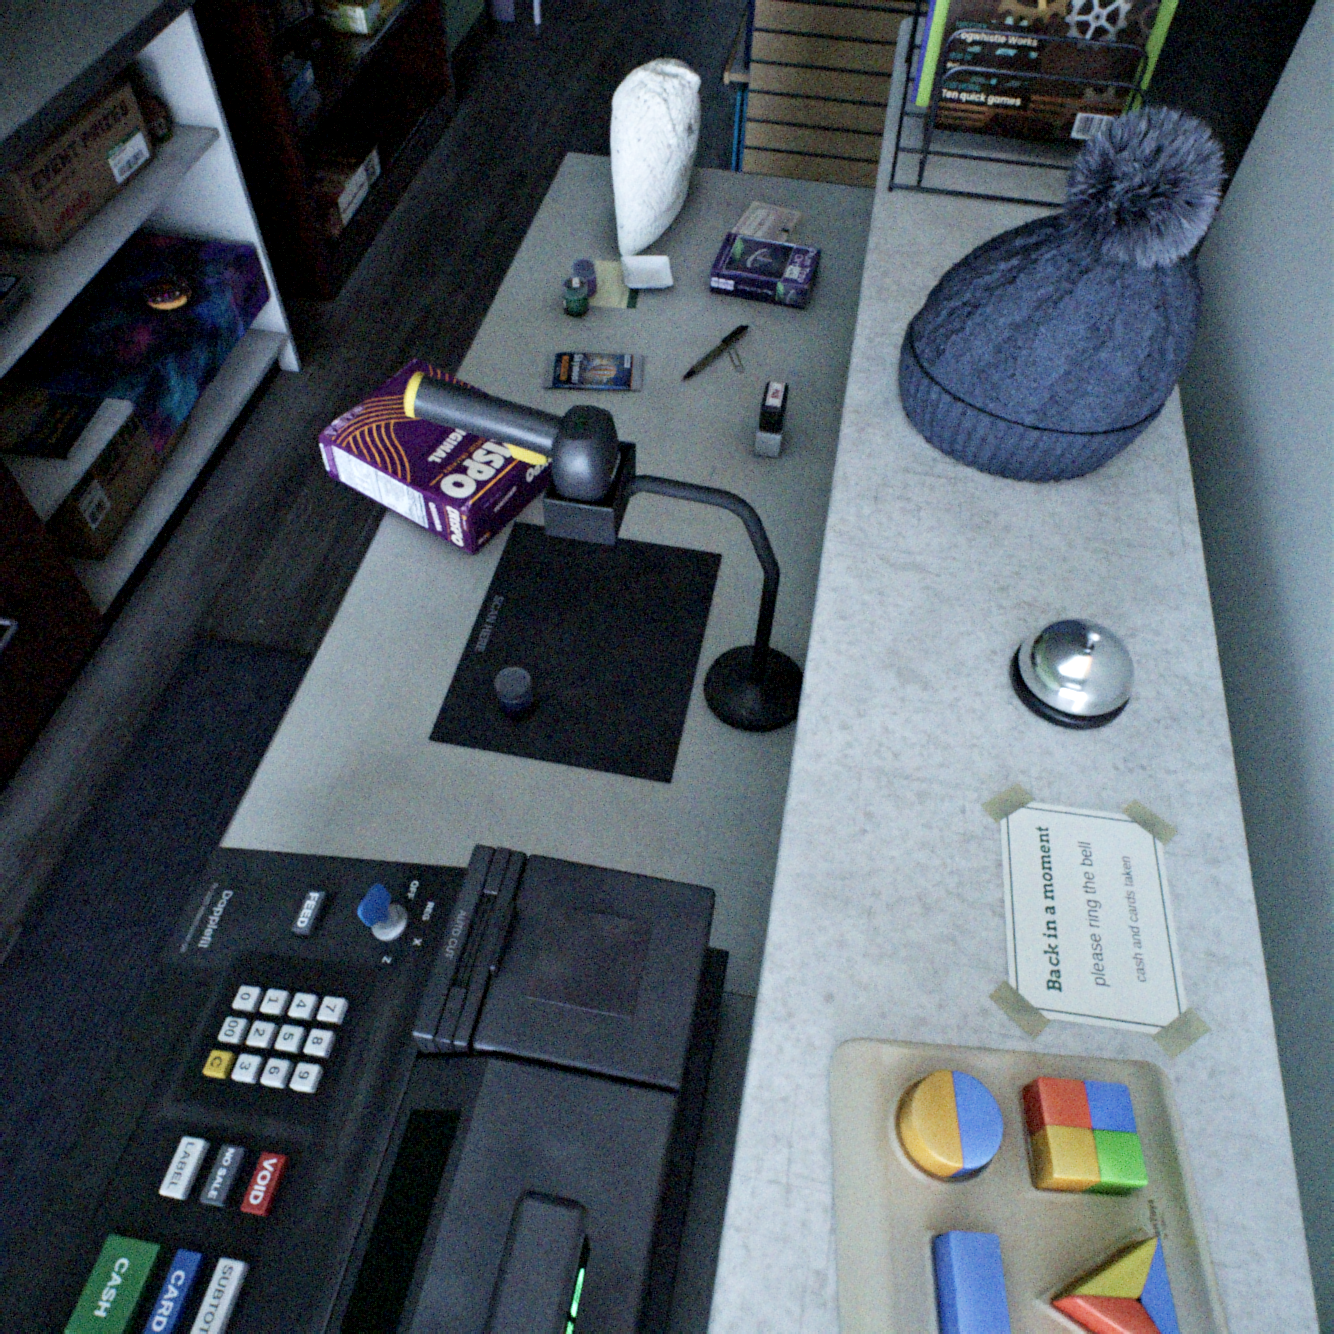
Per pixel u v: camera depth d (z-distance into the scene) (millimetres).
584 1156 573
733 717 993
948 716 756
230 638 2192
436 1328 525
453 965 638
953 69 1071
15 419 2032
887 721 753
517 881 673
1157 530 872
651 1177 568
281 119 2501
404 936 695
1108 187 749
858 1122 573
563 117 3539
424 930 695
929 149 1240
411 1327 525
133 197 2052
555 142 3438
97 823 1925
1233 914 669
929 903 670
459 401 797
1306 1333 534
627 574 1110
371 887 678
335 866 743
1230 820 710
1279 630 873
